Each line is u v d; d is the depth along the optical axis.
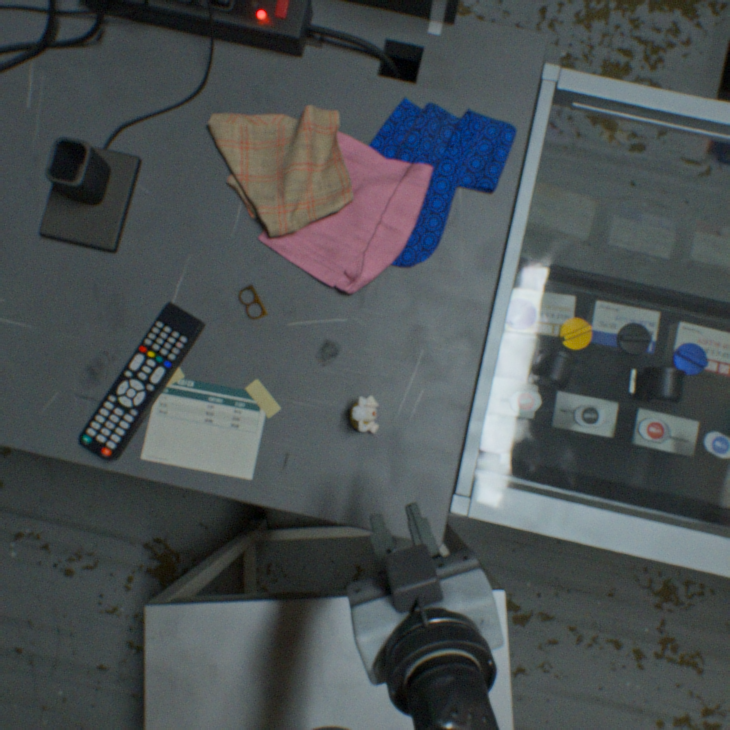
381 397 0.710
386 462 0.702
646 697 1.583
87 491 1.633
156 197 0.734
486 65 0.752
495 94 0.748
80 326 0.717
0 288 0.722
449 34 0.756
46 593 1.606
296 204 0.712
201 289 0.722
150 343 0.693
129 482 1.636
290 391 0.710
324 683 0.796
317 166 0.730
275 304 0.721
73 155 0.700
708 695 1.584
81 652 1.591
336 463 0.702
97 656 1.590
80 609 1.602
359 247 0.711
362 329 0.718
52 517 1.626
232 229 0.730
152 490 1.634
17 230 0.729
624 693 1.584
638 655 1.593
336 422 0.707
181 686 0.795
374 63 0.751
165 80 0.749
